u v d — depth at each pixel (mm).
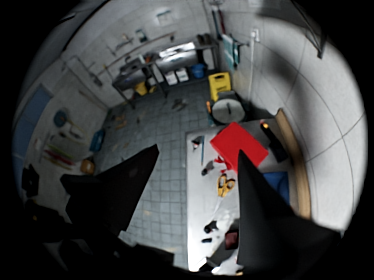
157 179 1494
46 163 872
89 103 2163
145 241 1108
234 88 1310
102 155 2094
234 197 415
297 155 338
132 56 1667
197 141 578
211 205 427
